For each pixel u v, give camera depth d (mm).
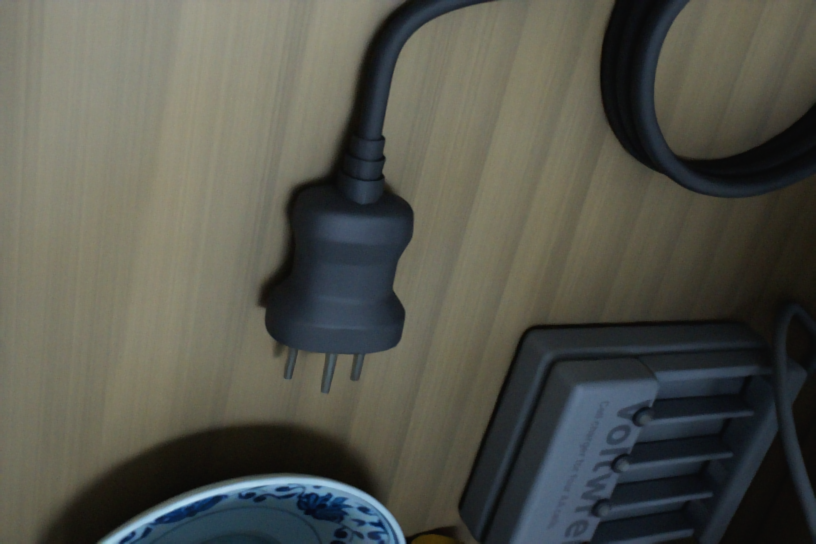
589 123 230
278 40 187
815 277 298
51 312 196
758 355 271
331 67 195
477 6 202
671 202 255
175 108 186
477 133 218
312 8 187
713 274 277
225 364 221
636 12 207
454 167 220
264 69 189
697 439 283
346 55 195
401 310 208
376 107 190
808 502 230
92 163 184
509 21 207
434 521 280
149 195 192
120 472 224
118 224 193
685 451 275
